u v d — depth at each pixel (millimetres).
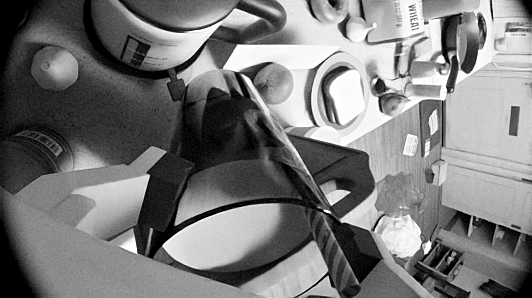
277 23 262
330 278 83
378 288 74
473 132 2666
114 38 249
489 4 1115
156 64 306
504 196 2614
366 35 621
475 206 2978
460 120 2744
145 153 71
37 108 300
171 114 404
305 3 504
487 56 1165
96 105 342
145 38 216
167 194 66
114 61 329
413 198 2887
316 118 558
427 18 630
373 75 664
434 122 2799
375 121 704
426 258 3373
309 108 562
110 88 348
